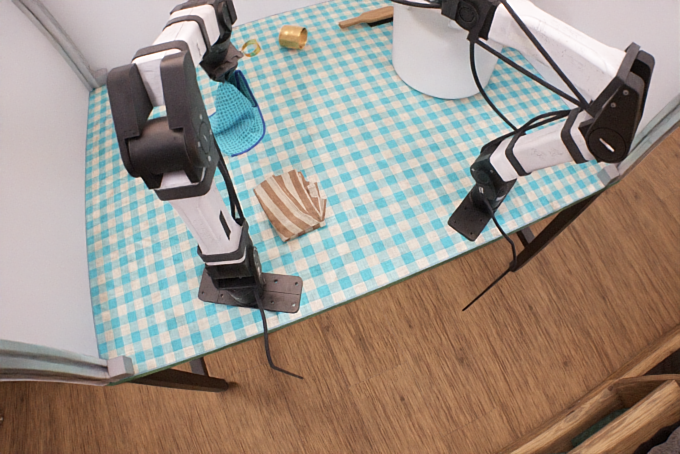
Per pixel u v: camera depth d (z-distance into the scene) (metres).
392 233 0.740
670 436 0.729
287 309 0.668
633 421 0.817
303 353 1.321
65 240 0.653
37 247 0.552
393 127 0.852
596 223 1.524
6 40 0.630
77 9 0.778
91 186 0.804
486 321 1.357
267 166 0.811
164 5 0.877
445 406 1.230
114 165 0.828
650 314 1.333
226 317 0.672
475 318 1.363
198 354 0.642
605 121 0.391
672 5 0.550
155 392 1.246
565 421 1.082
